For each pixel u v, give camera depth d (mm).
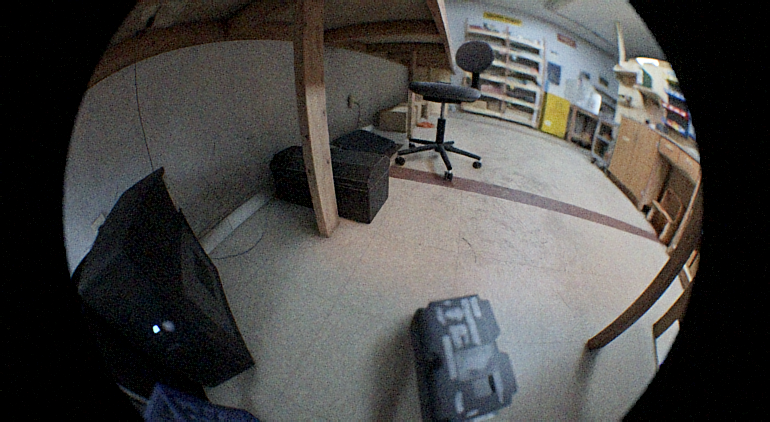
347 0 478
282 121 906
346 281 574
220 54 434
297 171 775
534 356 324
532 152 1742
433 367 287
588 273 498
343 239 723
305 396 286
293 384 306
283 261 623
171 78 291
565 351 298
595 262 532
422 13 618
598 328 301
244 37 467
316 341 412
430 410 214
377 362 376
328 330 441
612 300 355
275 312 465
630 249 522
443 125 1160
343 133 1530
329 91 1205
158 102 282
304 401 274
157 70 220
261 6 316
